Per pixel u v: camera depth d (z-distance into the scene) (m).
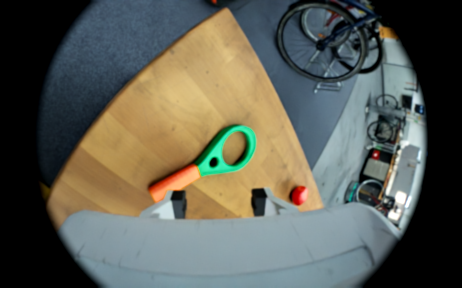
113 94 0.780
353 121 2.971
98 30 0.635
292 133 0.329
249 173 0.284
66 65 0.588
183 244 0.078
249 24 1.144
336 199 3.500
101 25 0.635
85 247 0.063
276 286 0.058
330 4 0.841
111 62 0.730
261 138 0.280
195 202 0.235
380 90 4.601
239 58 0.221
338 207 0.101
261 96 0.259
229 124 0.237
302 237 0.081
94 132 0.144
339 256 0.067
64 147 0.670
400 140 4.358
